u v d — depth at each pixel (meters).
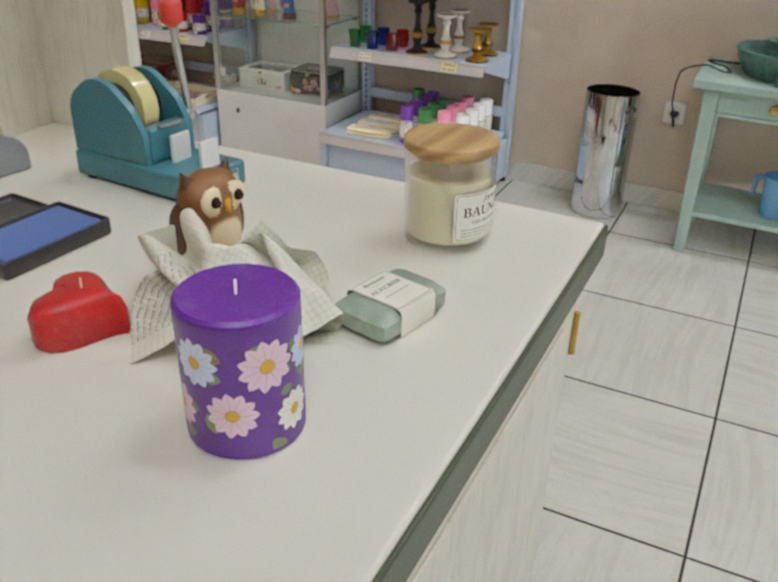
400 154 3.014
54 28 0.905
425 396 0.486
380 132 3.082
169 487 0.410
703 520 1.609
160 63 3.707
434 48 3.068
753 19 2.663
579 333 2.254
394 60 2.971
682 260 2.691
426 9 3.197
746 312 2.380
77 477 0.415
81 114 0.772
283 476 0.420
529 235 0.701
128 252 0.655
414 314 0.545
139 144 0.745
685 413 1.929
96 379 0.494
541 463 0.789
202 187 0.591
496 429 0.505
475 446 0.465
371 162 3.150
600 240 0.707
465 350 0.533
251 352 0.397
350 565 0.367
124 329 0.539
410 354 0.527
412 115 3.003
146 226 0.702
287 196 0.771
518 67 3.126
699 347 2.199
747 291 2.500
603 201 2.955
